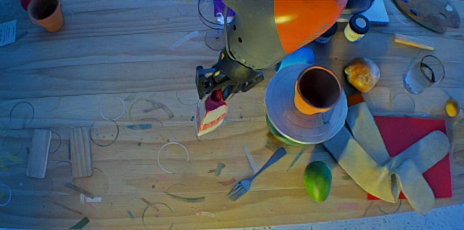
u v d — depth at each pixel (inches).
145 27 37.96
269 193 33.39
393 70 37.17
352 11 37.67
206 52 37.22
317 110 27.46
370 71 34.31
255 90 36.16
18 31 37.82
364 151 34.24
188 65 36.78
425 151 34.39
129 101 35.63
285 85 31.62
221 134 34.86
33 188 33.06
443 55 38.00
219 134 34.86
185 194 33.25
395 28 38.72
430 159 34.16
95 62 36.76
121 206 32.83
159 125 35.01
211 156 34.28
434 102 36.26
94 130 34.77
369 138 34.67
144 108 35.46
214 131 34.93
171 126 35.00
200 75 23.82
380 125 35.21
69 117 35.09
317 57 37.33
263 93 36.08
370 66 34.49
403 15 39.31
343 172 34.01
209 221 32.62
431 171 33.94
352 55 37.52
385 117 35.46
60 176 33.46
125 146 34.39
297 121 30.73
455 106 34.38
